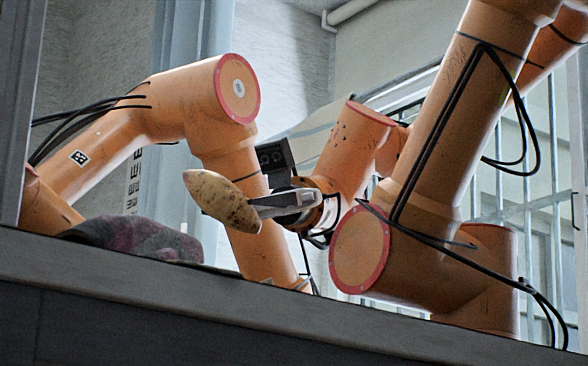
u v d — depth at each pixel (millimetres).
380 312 828
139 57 3538
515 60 1325
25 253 673
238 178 1775
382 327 825
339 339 799
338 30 3494
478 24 1318
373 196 1381
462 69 1325
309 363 790
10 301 670
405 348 833
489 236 1443
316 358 794
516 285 1305
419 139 1350
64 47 4022
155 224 809
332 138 1572
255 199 1353
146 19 3565
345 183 1563
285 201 1399
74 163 1676
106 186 3502
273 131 3327
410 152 1357
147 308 725
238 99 1759
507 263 1443
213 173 1355
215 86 1717
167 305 722
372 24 3350
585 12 1384
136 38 3591
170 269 730
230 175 1774
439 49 3063
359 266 1360
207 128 1751
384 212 1350
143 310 722
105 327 703
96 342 696
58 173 1648
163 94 1777
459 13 3032
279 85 3388
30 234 678
